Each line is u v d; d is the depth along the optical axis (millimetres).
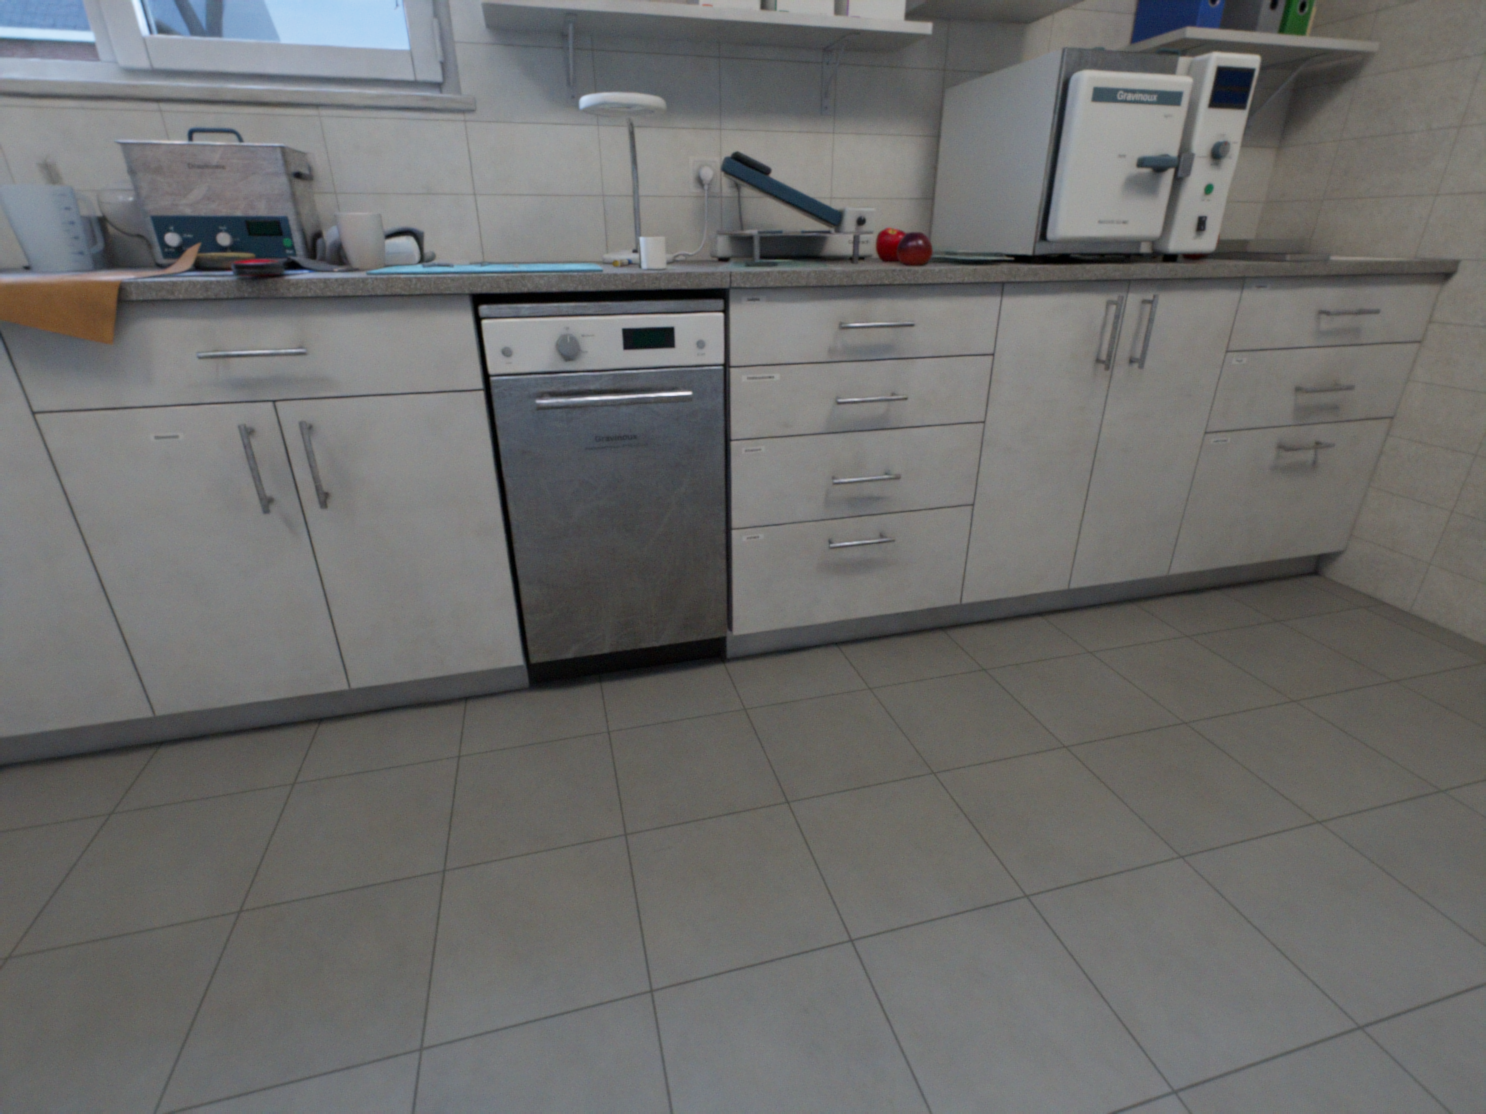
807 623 1749
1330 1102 882
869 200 1964
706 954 1065
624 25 1582
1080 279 1559
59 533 1260
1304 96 2131
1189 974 1035
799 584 1700
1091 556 1903
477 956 1063
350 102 1582
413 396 1323
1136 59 1486
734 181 1766
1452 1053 934
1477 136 1758
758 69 1772
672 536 1559
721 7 1532
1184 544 1974
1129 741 1509
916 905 1142
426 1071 917
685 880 1187
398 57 1654
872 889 1170
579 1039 953
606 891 1168
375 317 1257
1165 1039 951
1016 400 1659
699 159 1815
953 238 1895
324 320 1239
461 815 1321
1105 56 1467
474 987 1019
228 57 1578
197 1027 969
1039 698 1649
